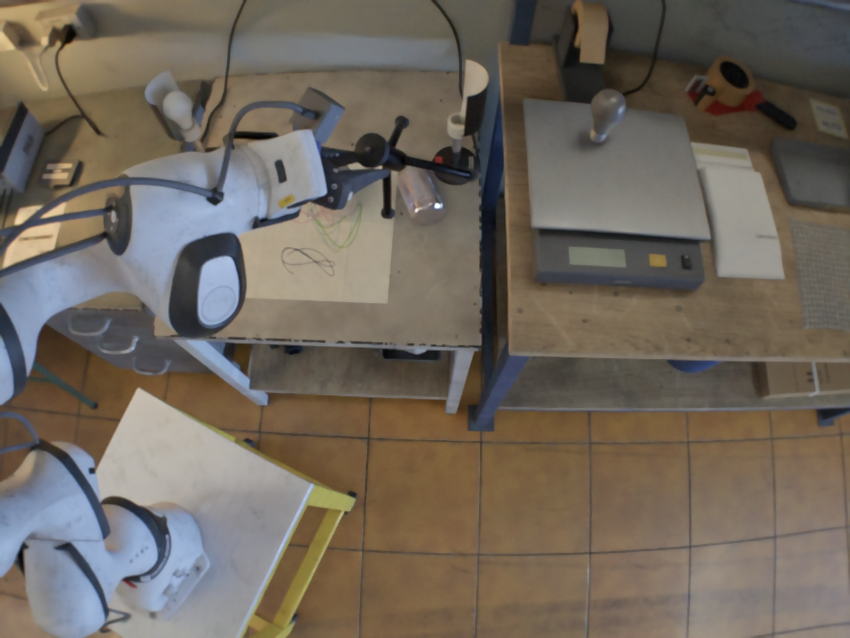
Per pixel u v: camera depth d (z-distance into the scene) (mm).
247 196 507
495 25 1088
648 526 1617
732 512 1620
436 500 1655
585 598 1553
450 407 1635
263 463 974
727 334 868
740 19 966
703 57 1094
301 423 1730
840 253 919
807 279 900
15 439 1701
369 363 1562
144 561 744
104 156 1172
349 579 1581
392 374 1552
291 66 1220
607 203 862
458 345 1022
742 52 1053
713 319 876
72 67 1152
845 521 1586
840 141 1010
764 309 882
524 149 979
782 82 1113
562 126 910
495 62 1195
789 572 1543
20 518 511
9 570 1550
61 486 585
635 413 1732
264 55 1182
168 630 873
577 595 1557
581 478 1670
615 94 797
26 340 404
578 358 1531
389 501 1655
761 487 1642
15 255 1093
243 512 946
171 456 976
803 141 968
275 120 1187
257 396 1630
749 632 1487
